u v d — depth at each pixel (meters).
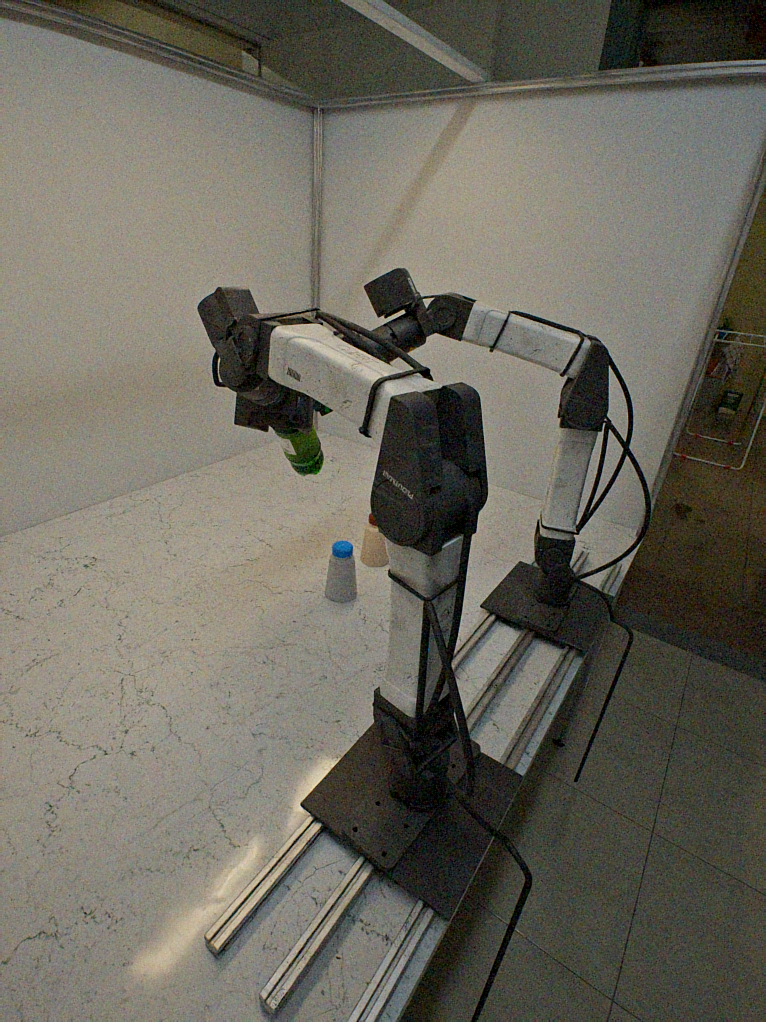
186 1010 0.443
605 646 2.069
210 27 1.970
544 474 1.400
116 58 0.983
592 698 1.819
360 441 1.733
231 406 1.499
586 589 1.013
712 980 1.102
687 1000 1.069
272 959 0.480
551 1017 1.036
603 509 1.339
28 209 0.948
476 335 0.772
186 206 1.194
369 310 1.538
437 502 0.423
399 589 0.494
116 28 0.950
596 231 1.132
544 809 1.439
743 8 2.762
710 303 1.058
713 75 0.924
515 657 0.839
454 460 0.456
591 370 0.740
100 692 0.746
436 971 1.096
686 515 3.202
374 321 1.541
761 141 0.929
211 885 0.533
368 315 1.546
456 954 1.125
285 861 0.540
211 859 0.555
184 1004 0.447
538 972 1.104
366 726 0.726
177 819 0.591
